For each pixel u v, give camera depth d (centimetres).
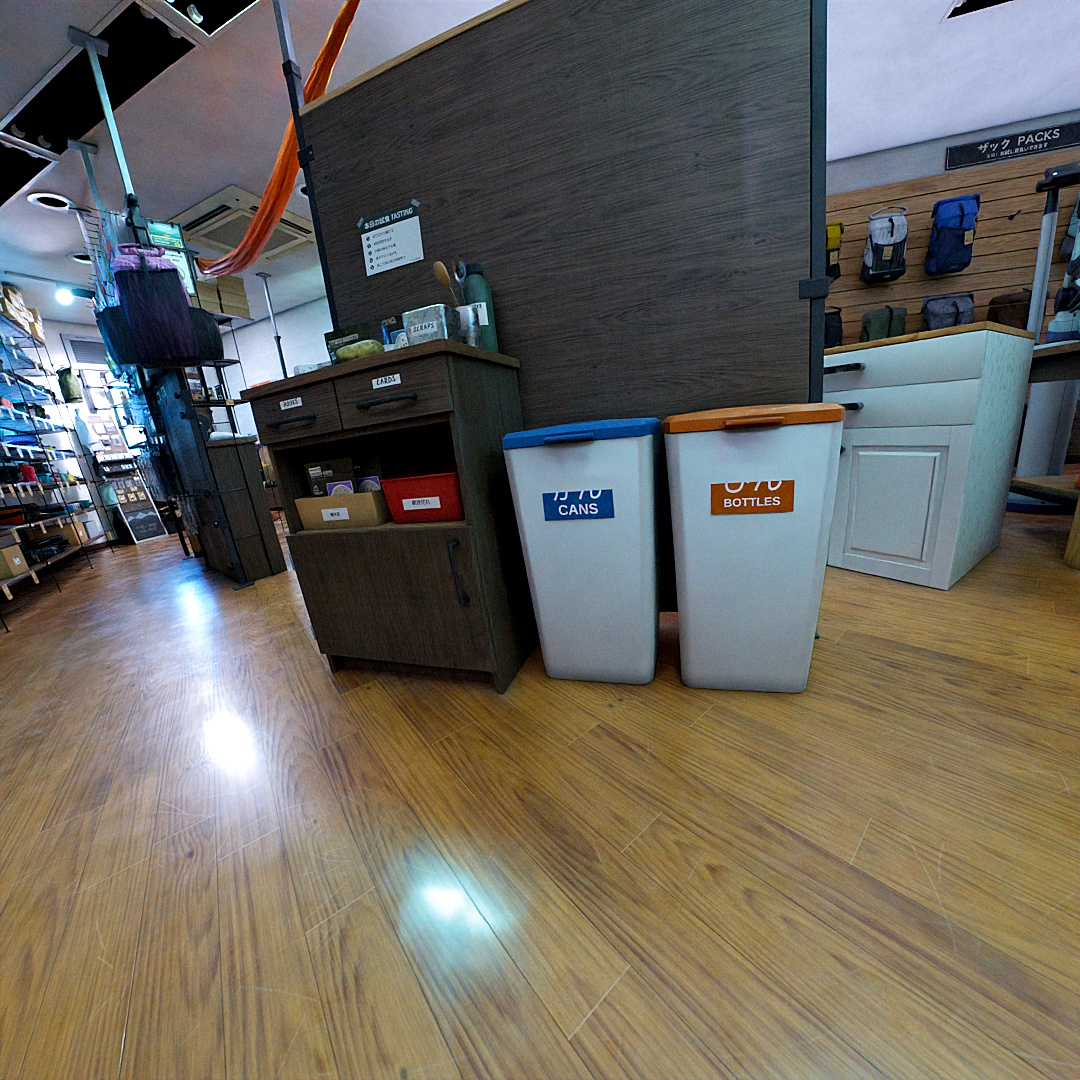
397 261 112.9
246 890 58.1
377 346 87.1
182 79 171.9
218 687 117.6
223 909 55.4
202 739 94.4
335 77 185.7
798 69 75.3
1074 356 131.8
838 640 105.2
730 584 84.2
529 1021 41.3
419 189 105.1
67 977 47.5
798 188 81.8
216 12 149.6
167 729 99.3
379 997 44.5
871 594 126.9
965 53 201.4
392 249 112.3
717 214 87.8
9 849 67.0
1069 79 221.3
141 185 233.8
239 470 215.3
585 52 84.9
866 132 266.1
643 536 86.5
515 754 81.9
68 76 161.3
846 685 87.9
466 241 106.0
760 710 84.8
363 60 179.0
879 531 135.3
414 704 101.6
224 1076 38.3
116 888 59.1
